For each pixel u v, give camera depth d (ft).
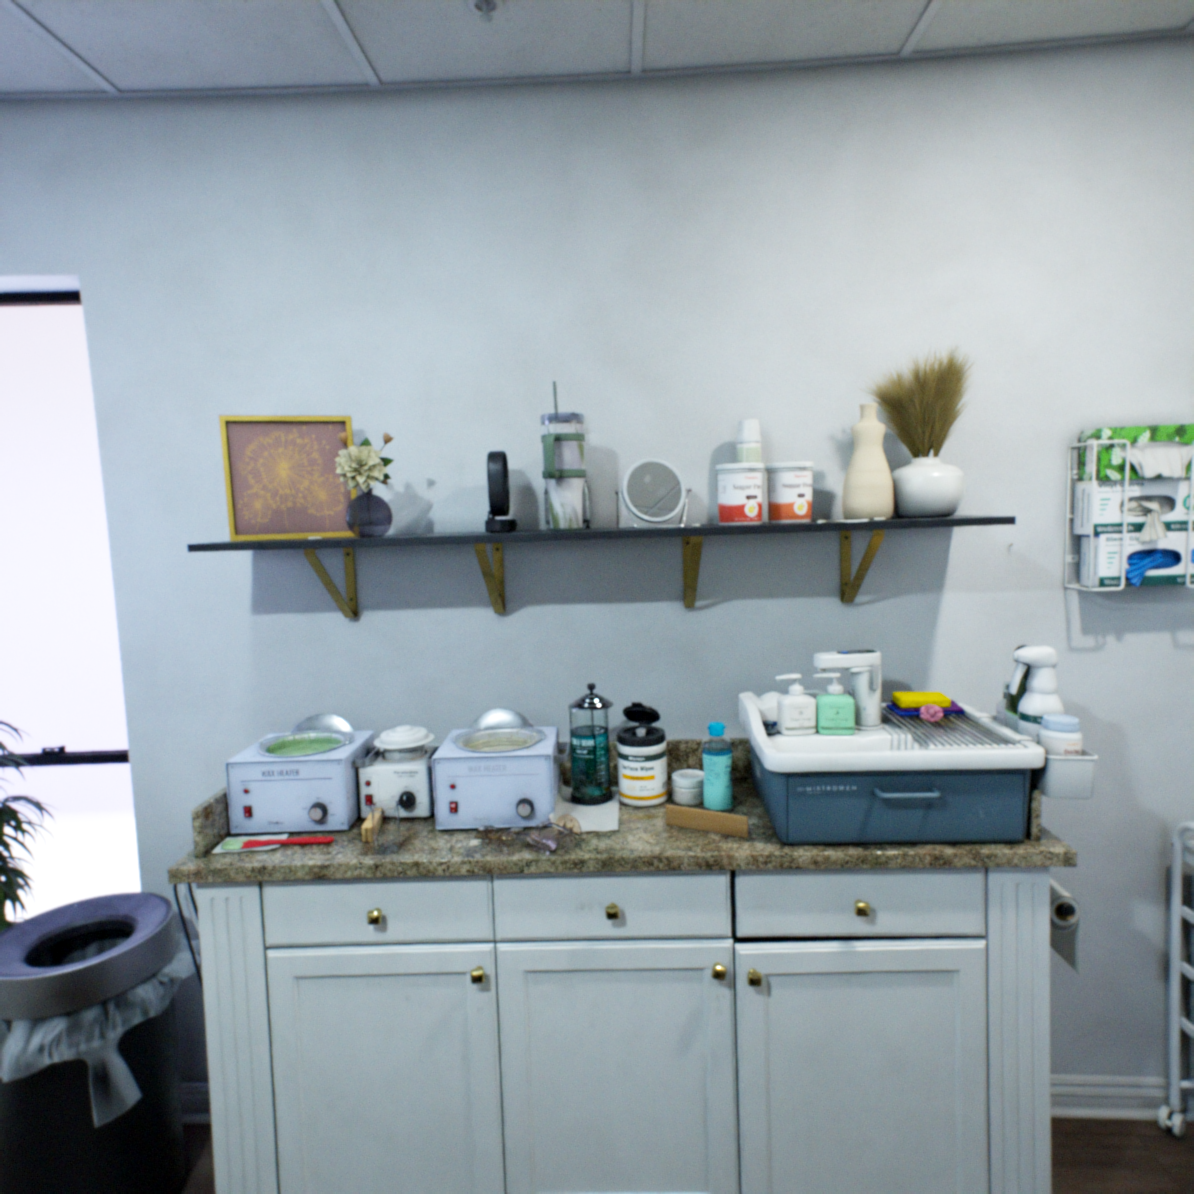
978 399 6.483
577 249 6.454
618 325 6.505
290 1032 5.497
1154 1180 6.377
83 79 6.216
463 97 6.363
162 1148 6.262
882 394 6.075
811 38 5.922
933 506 5.979
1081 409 6.468
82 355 7.223
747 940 6.417
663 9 5.510
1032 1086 5.381
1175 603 6.605
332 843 5.604
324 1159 5.613
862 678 6.040
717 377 6.524
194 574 6.824
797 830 5.262
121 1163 5.983
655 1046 5.459
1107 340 6.409
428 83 6.292
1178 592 6.595
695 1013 5.426
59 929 6.407
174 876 5.323
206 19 5.504
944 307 6.417
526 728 6.272
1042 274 6.372
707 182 6.372
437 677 6.855
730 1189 5.517
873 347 6.464
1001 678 6.710
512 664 6.824
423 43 5.803
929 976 5.331
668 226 6.415
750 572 6.681
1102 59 6.205
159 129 6.460
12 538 7.414
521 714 6.646
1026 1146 5.412
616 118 6.344
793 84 6.281
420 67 6.101
